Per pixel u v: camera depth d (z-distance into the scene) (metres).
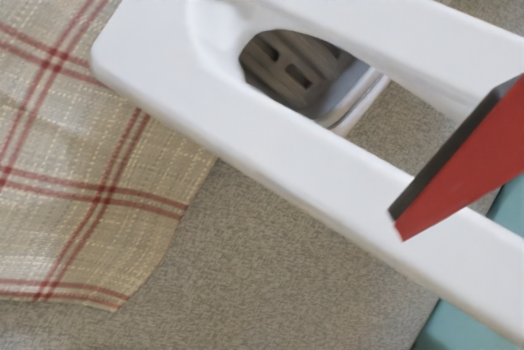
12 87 0.276
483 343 0.462
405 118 0.394
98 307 0.331
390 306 0.443
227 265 0.365
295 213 0.376
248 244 0.367
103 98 0.298
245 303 0.380
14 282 0.304
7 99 0.277
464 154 0.092
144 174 0.320
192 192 0.335
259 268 0.377
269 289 0.385
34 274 0.308
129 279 0.331
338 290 0.414
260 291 0.383
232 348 0.386
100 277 0.325
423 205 0.105
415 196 0.107
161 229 0.332
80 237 0.313
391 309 0.445
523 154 0.083
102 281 0.326
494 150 0.087
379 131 0.387
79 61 0.287
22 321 0.315
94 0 0.282
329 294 0.411
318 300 0.408
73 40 0.283
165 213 0.332
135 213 0.323
